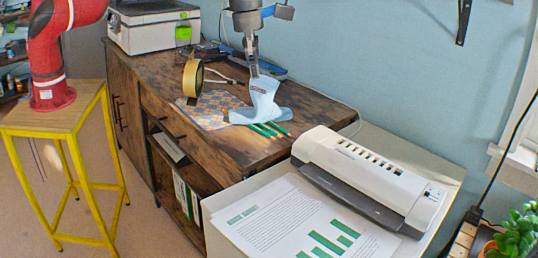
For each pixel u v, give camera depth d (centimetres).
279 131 77.1
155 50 123.2
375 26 84.5
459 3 54.1
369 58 88.6
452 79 71.1
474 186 70.4
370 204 52.7
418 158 74.4
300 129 79.1
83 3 74.6
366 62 89.6
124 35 114.6
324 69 101.8
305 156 63.5
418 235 46.8
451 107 72.8
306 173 60.2
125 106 131.4
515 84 57.8
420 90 78.8
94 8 79.2
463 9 63.7
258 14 69.6
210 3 140.8
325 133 67.9
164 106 91.7
